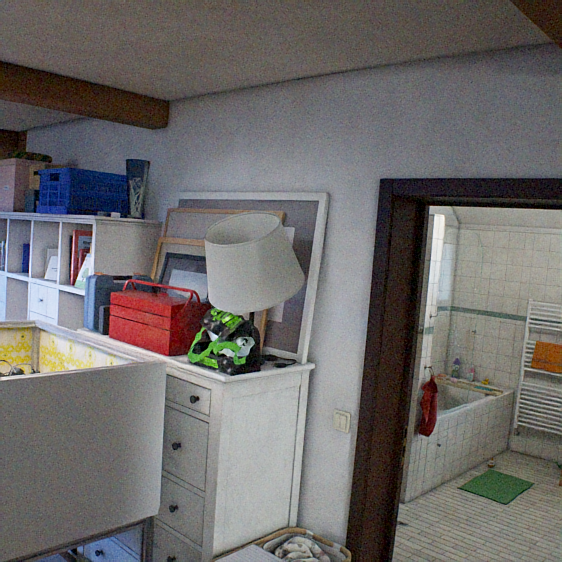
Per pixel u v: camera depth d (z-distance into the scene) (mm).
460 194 2041
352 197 2374
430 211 5465
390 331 2319
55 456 1916
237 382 2187
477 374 5772
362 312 2345
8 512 1808
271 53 2220
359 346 2355
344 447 2407
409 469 4192
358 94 2348
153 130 3291
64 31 2086
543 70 1849
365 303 2335
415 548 3563
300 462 2521
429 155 2138
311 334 2523
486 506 4234
